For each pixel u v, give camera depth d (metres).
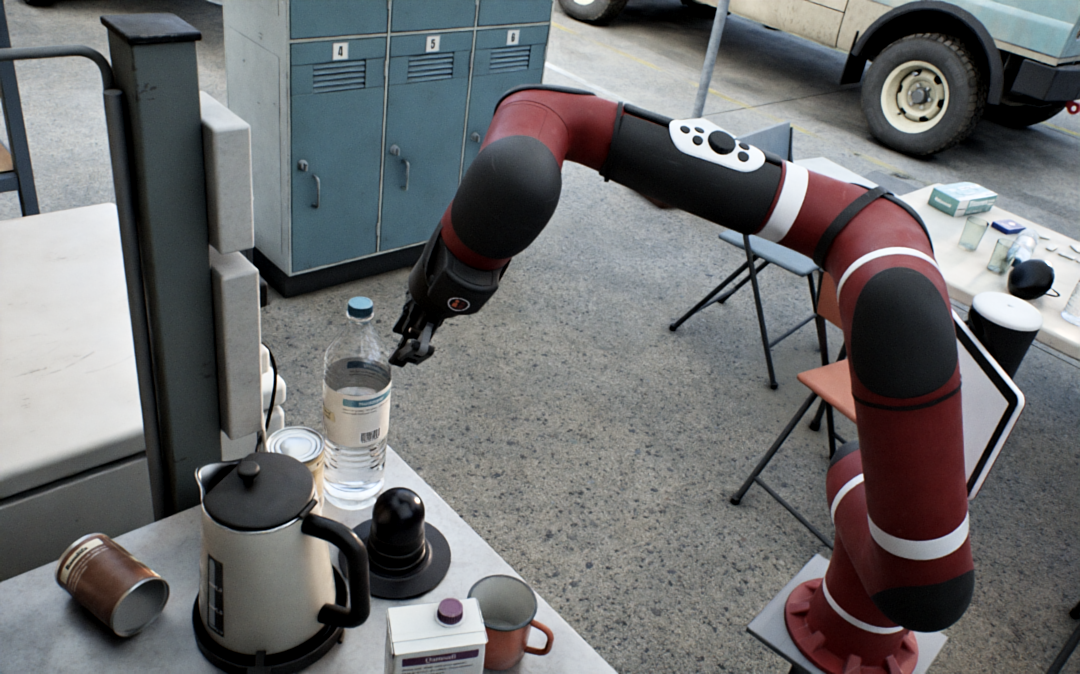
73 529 1.420
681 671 2.225
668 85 6.503
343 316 3.342
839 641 1.366
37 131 4.305
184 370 1.163
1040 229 3.046
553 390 3.142
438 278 0.920
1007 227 2.964
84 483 1.392
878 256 0.890
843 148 5.870
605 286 3.830
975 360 1.123
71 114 4.531
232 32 3.112
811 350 3.630
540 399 3.086
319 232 3.304
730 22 8.588
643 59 7.003
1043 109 6.687
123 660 1.028
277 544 0.953
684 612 2.385
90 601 1.031
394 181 3.421
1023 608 2.580
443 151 3.509
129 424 1.418
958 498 0.960
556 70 6.409
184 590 1.121
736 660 2.278
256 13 2.950
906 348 0.861
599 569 2.470
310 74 2.965
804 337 3.711
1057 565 2.756
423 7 3.127
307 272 3.396
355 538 0.962
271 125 3.083
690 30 8.065
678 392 3.243
